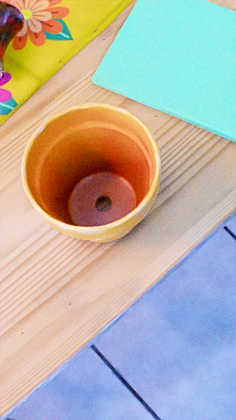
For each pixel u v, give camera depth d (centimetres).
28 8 93.1
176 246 81.0
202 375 148.9
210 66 87.1
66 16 92.1
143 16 90.3
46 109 88.1
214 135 85.2
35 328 79.2
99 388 149.8
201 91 86.1
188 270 156.7
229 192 82.6
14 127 87.7
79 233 69.9
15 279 81.2
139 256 81.0
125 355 151.7
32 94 88.9
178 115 85.5
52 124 73.8
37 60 90.2
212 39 88.3
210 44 88.1
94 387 149.9
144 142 74.1
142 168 77.0
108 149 79.7
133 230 82.1
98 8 92.2
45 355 78.1
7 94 88.9
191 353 150.7
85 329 78.7
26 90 88.9
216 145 84.7
